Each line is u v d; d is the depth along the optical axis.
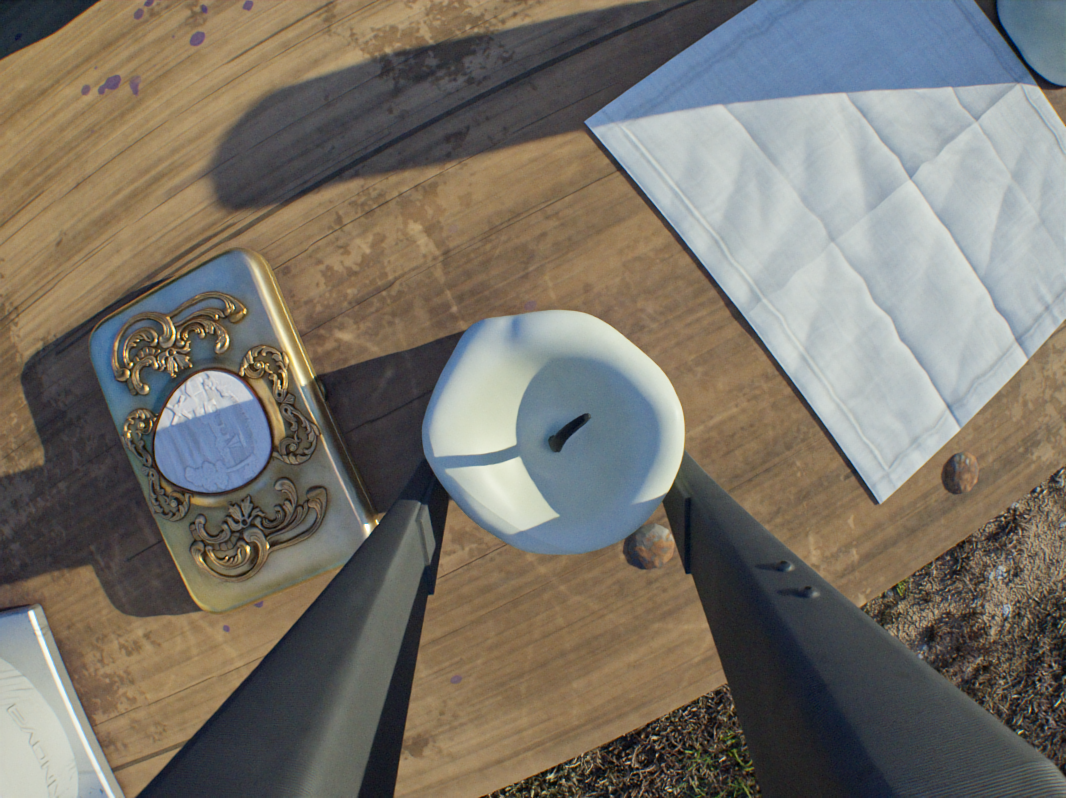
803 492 0.242
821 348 0.239
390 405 0.241
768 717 0.079
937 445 0.240
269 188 0.238
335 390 0.241
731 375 0.240
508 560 0.244
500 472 0.133
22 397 0.242
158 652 0.246
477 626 0.245
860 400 0.240
